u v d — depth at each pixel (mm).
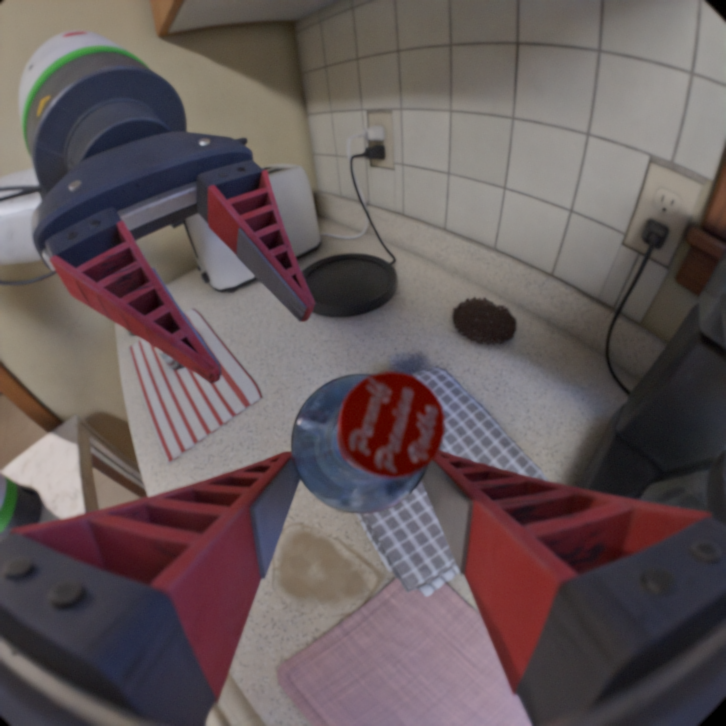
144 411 381
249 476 70
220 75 441
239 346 456
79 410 620
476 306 444
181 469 317
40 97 74
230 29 381
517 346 405
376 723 137
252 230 126
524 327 430
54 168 98
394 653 180
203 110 471
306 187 546
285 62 497
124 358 468
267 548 57
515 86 274
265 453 327
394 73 387
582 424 307
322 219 791
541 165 320
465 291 503
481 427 246
